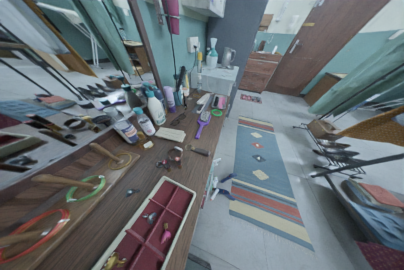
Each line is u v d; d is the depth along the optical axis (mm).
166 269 222
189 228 264
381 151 1601
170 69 642
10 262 222
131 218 250
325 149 1277
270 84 2817
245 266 700
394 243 752
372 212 869
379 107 2404
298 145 1535
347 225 930
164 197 300
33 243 234
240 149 1369
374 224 809
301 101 2675
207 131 524
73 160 292
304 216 925
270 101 2529
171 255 234
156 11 459
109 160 354
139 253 219
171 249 223
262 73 2420
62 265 225
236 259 713
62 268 223
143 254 229
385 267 679
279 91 2883
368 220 820
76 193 287
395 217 873
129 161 353
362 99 1353
